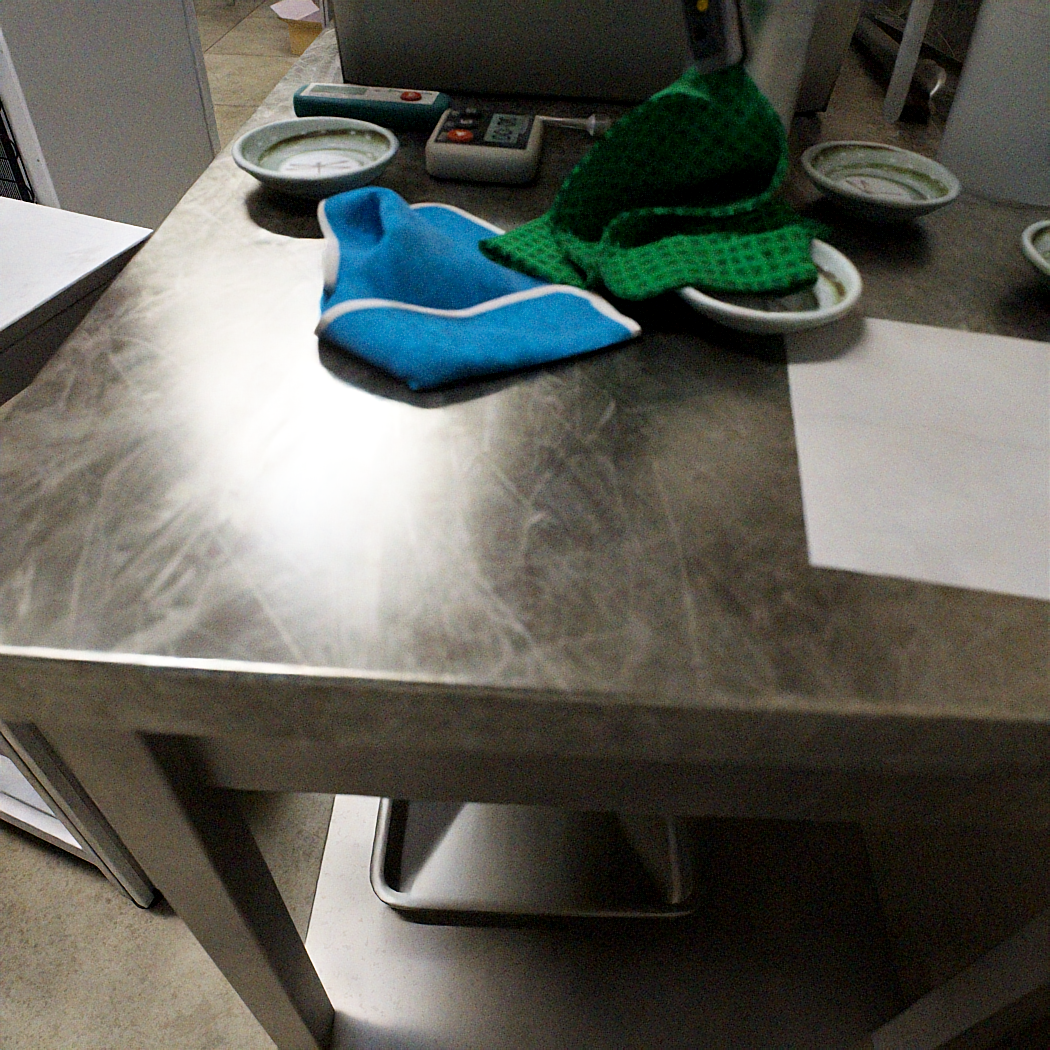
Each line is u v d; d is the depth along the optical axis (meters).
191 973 0.941
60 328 0.618
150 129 1.825
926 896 0.804
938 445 0.331
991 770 0.262
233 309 0.380
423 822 0.843
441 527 0.284
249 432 0.316
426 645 0.248
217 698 0.247
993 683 0.247
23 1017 0.895
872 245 0.462
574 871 0.814
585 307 0.386
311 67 0.650
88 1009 0.906
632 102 0.618
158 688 0.245
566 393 0.344
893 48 0.702
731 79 0.362
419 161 0.517
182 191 1.981
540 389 0.345
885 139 0.593
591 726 0.250
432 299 0.366
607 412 0.336
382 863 0.772
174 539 0.274
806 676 0.246
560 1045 0.703
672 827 0.848
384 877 0.764
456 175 0.492
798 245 0.381
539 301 0.385
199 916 0.445
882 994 0.742
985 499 0.308
